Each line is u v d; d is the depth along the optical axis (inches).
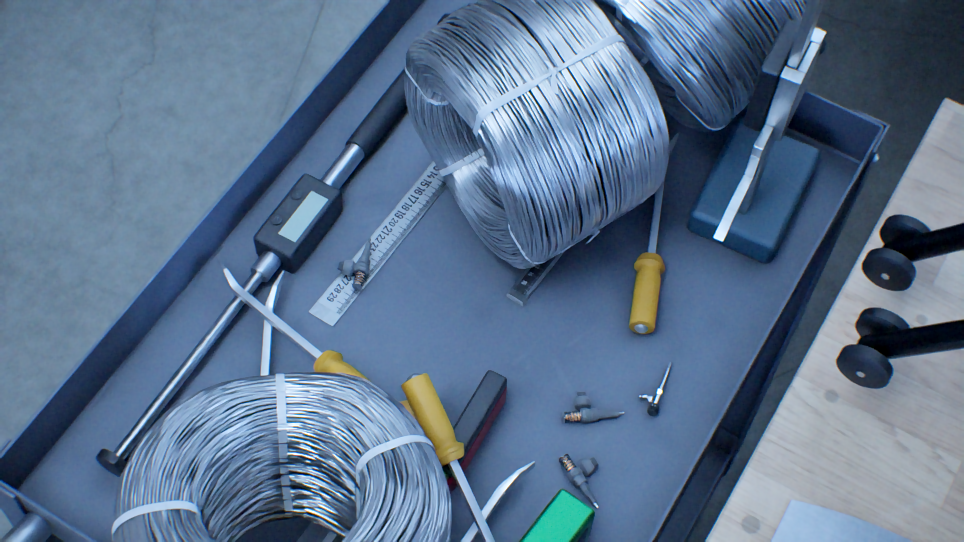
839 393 40.00
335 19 92.87
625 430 43.77
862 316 38.08
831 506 38.21
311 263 46.57
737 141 48.27
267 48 91.41
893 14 94.63
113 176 85.81
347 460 36.01
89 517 41.75
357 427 35.86
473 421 41.96
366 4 93.63
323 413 36.12
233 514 37.53
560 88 40.14
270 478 37.72
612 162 40.76
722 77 42.12
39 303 81.06
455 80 40.37
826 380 40.21
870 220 85.87
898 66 92.28
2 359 79.11
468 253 46.96
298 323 45.38
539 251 42.00
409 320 45.56
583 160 40.35
